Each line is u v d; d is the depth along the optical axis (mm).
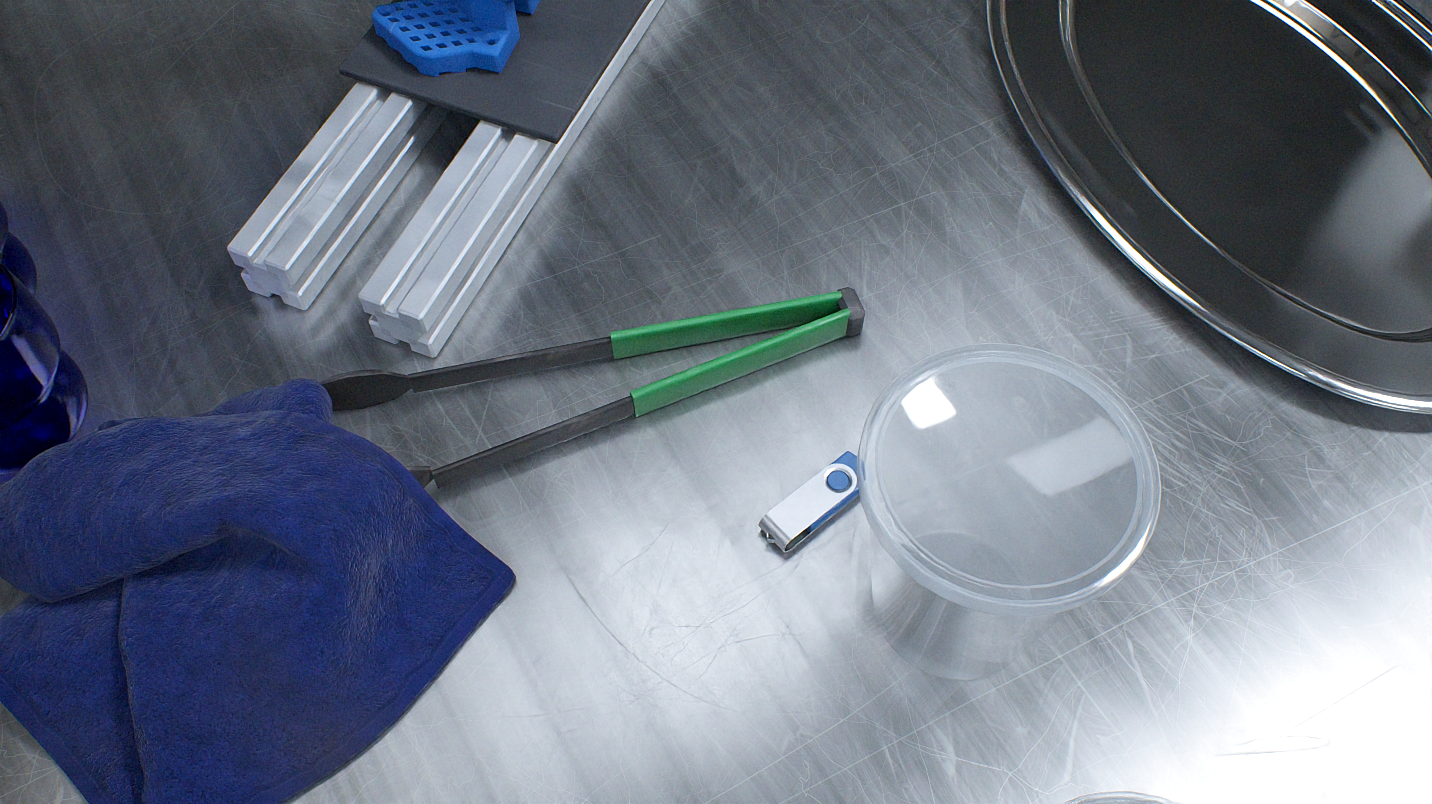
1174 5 849
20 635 599
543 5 786
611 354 699
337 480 605
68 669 593
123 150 787
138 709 574
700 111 801
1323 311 717
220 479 595
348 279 734
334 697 594
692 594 630
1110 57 823
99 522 593
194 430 622
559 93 746
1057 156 755
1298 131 789
